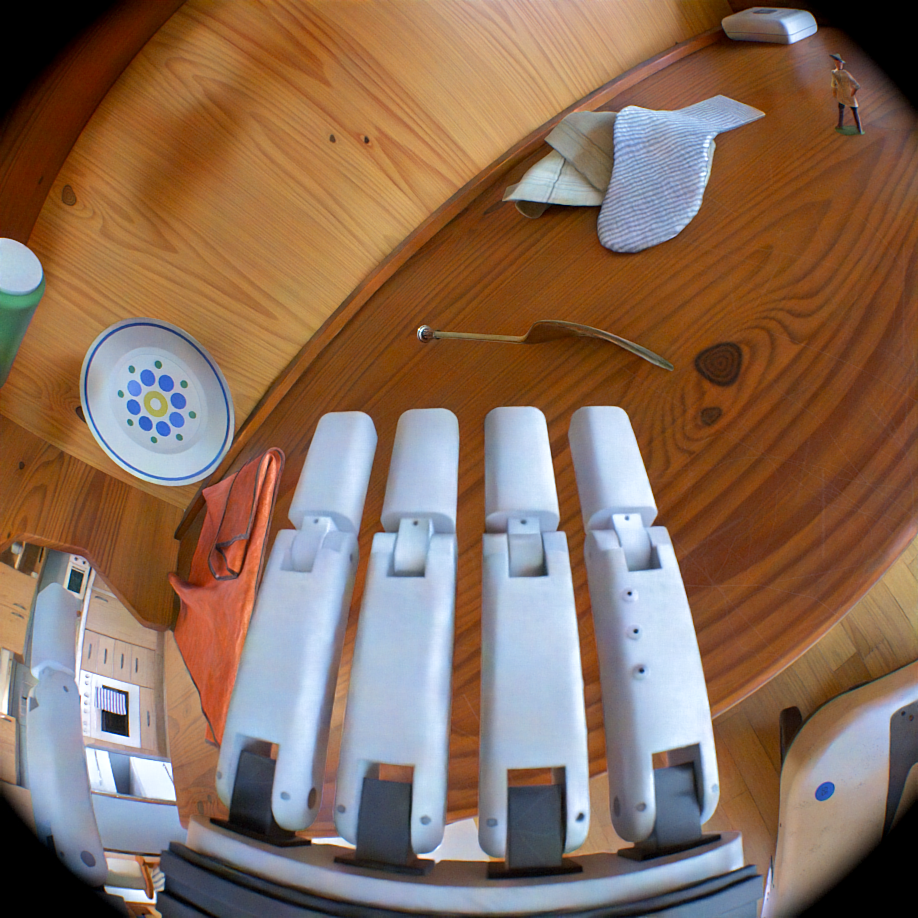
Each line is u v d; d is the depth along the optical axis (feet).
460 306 0.873
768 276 0.431
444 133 1.090
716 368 0.445
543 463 0.262
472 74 0.952
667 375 0.490
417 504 0.246
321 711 0.174
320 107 0.905
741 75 0.609
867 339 0.308
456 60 0.902
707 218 0.537
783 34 0.481
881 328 0.295
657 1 0.749
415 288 1.062
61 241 0.784
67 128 0.485
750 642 0.302
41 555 7.887
